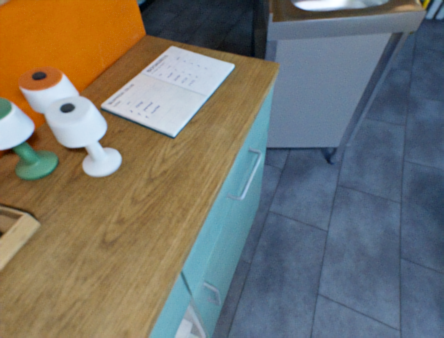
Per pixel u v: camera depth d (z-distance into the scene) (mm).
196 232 503
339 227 1454
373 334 1186
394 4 1073
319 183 1619
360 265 1342
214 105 707
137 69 809
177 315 566
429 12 2589
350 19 1040
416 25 1061
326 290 1279
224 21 2818
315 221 1476
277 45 1113
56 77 536
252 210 1247
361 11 1056
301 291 1277
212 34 2681
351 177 1639
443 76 2150
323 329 1194
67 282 458
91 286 452
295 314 1225
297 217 1492
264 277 1314
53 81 529
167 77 765
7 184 576
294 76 1218
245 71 791
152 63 807
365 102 1322
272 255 1373
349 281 1301
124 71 804
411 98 2026
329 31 1071
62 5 658
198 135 644
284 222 1476
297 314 1225
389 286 1289
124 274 460
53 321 427
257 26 2252
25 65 618
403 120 1902
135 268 464
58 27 661
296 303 1249
